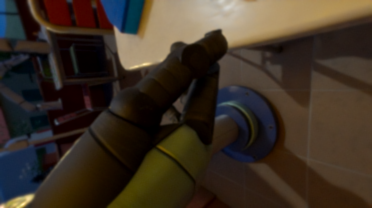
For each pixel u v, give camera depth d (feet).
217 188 4.111
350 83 1.993
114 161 0.168
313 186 2.490
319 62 2.164
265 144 2.778
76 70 8.293
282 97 2.577
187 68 0.235
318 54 2.157
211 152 0.234
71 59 8.823
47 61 8.740
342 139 2.141
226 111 2.902
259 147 2.872
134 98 0.197
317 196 2.479
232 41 0.445
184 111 0.263
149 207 0.173
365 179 2.067
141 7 0.741
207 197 4.118
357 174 2.109
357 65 1.928
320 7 0.301
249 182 3.347
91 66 10.106
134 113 0.193
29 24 8.243
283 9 0.343
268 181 3.024
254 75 2.855
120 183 0.168
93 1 3.162
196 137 0.218
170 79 0.221
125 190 0.171
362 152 2.035
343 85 2.039
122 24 0.758
